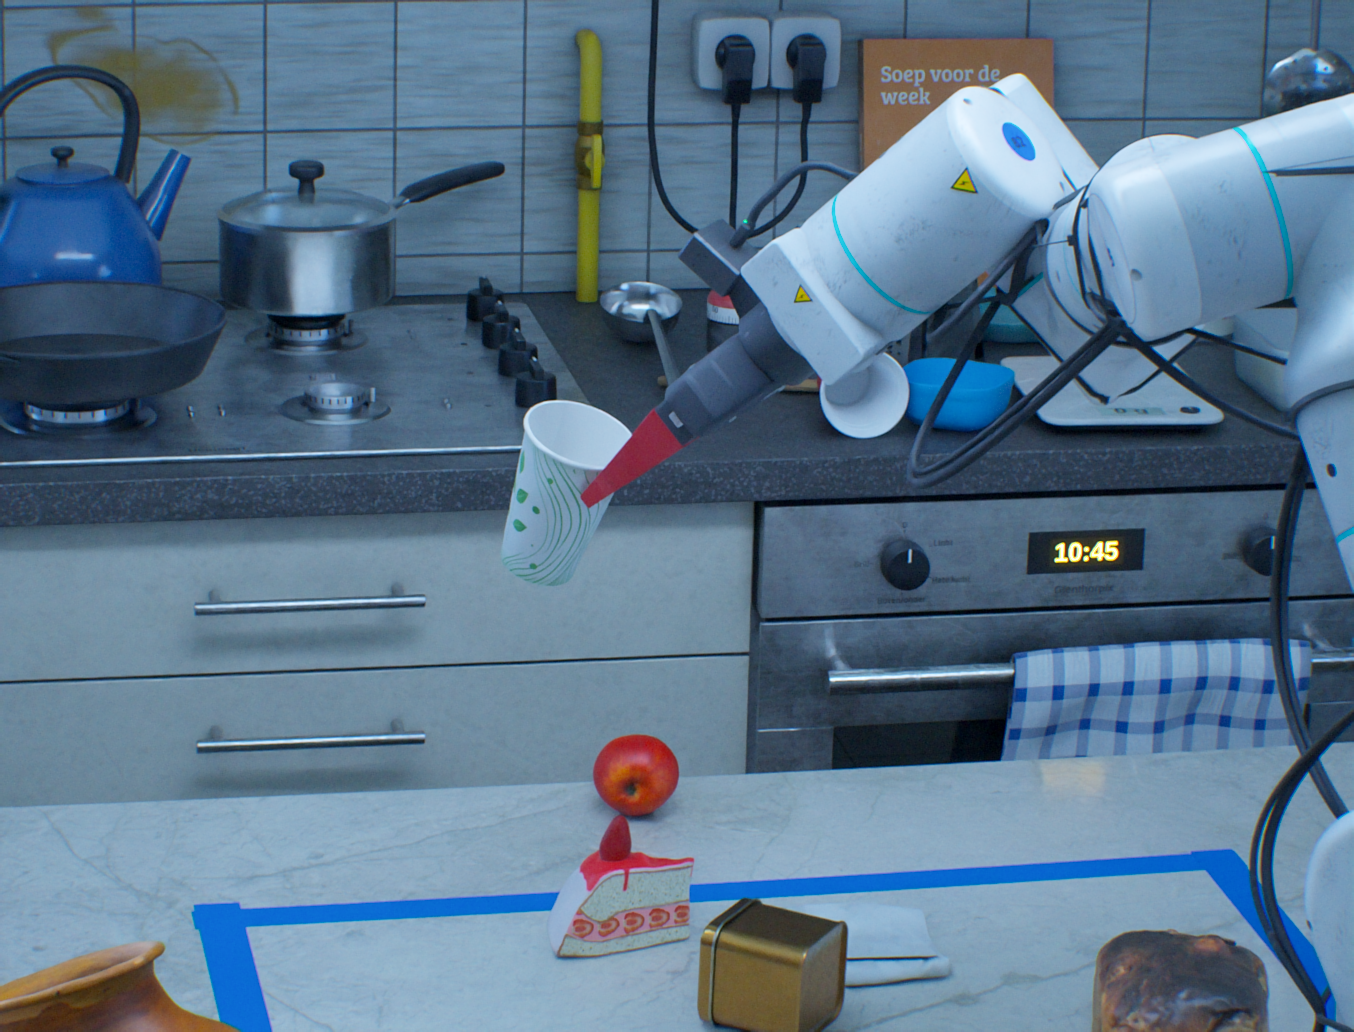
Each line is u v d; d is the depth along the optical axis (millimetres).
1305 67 4089
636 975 2893
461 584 3463
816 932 2783
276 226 3672
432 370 3686
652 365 3744
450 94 3926
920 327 3698
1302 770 2156
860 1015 2834
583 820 3187
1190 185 2163
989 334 3845
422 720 3494
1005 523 3521
